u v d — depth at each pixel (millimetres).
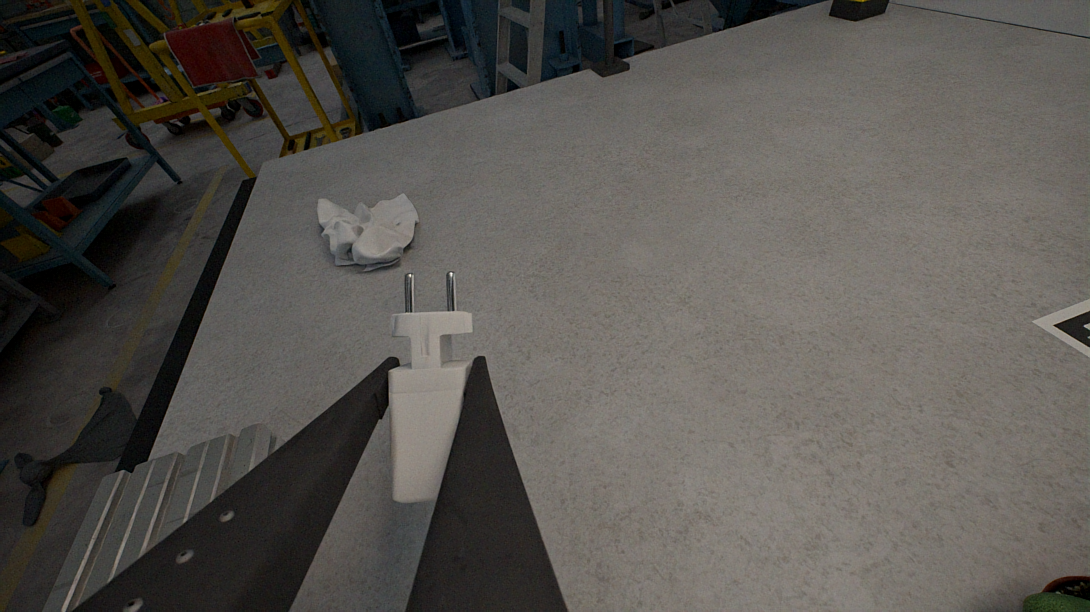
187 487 295
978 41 664
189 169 2973
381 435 344
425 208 582
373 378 174
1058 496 244
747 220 456
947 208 420
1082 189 408
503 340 394
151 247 2263
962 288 352
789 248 417
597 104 731
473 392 163
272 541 105
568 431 321
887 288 365
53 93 2075
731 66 752
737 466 284
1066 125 481
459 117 791
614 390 339
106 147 3659
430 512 295
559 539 270
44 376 1664
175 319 1785
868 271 381
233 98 3392
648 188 529
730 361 340
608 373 351
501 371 370
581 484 292
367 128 2860
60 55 2175
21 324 1777
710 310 379
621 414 323
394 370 172
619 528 269
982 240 385
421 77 3595
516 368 369
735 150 557
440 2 3646
